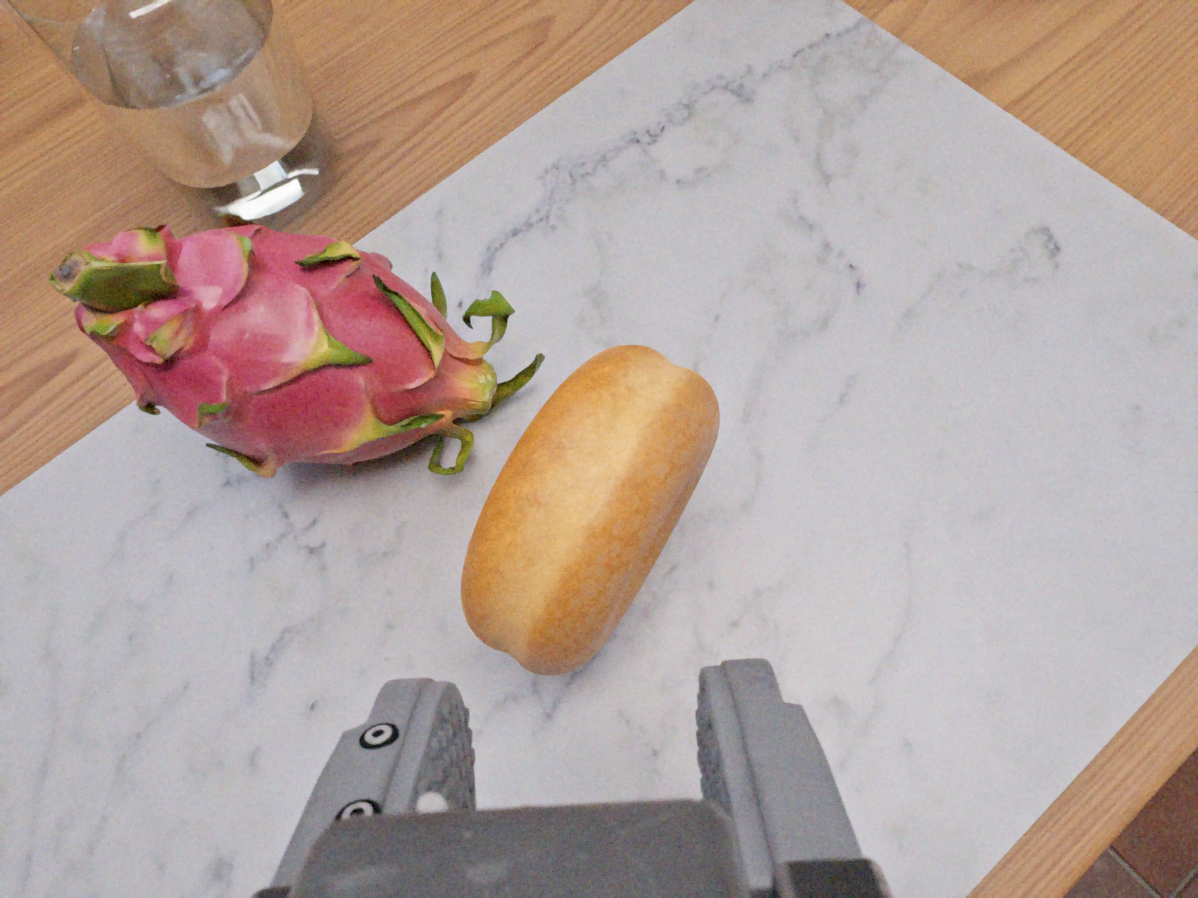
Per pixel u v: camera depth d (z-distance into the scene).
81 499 0.300
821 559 0.272
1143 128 0.328
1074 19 0.351
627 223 0.328
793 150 0.335
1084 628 0.258
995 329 0.299
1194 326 0.293
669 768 0.252
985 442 0.283
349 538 0.287
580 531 0.188
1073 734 0.247
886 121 0.337
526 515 0.191
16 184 0.360
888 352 0.298
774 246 0.319
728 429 0.292
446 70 0.366
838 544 0.274
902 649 0.260
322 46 0.377
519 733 0.259
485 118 0.354
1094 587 0.263
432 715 0.121
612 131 0.345
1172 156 0.322
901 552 0.271
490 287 0.321
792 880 0.087
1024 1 0.357
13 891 0.253
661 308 0.312
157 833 0.256
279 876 0.095
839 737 0.252
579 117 0.349
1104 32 0.347
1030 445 0.282
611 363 0.207
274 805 0.256
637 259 0.321
